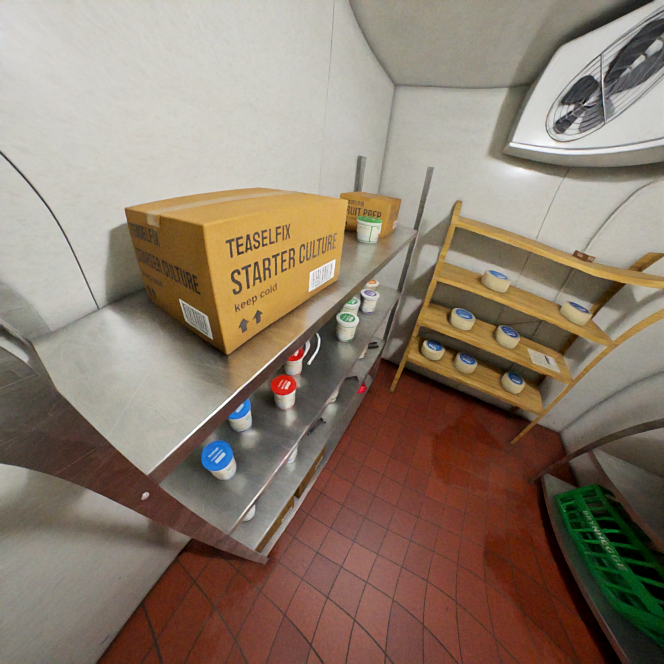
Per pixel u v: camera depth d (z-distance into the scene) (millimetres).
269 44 486
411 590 939
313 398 778
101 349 328
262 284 364
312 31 575
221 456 504
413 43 788
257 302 371
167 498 231
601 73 715
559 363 1351
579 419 1577
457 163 1306
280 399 694
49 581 505
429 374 2229
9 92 257
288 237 372
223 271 289
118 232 406
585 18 704
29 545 439
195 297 322
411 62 915
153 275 380
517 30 711
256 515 783
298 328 428
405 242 1020
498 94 1004
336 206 462
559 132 796
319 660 772
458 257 1608
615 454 1248
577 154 811
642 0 696
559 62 748
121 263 436
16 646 520
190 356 345
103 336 353
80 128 295
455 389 2152
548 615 927
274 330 417
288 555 1047
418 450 1633
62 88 277
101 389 269
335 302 516
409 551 1087
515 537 1125
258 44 464
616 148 766
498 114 1045
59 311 352
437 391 2119
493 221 1368
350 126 1001
